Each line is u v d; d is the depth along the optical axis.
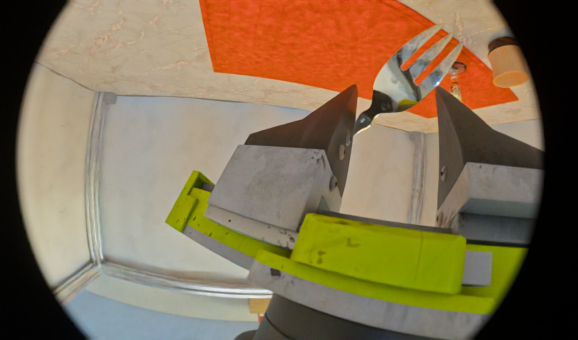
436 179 0.696
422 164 0.761
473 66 0.217
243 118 0.660
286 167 0.067
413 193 0.771
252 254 0.065
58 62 0.270
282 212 0.058
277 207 0.059
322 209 0.070
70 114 0.410
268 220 0.058
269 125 0.679
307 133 0.077
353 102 0.098
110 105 0.567
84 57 0.281
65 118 0.388
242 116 0.661
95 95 0.510
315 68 0.365
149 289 1.316
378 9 0.178
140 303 1.289
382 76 0.088
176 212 0.090
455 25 0.159
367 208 0.749
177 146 0.621
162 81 0.471
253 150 0.079
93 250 0.503
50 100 0.323
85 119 0.489
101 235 0.542
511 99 0.255
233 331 1.304
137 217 0.593
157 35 0.259
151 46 0.291
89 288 1.179
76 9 0.147
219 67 0.388
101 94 0.516
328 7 0.193
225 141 0.661
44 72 0.272
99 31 0.212
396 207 0.779
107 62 0.324
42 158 0.317
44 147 0.322
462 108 0.061
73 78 0.374
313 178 0.061
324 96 0.531
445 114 0.066
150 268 0.593
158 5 0.188
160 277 0.574
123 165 0.591
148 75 0.424
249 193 0.067
